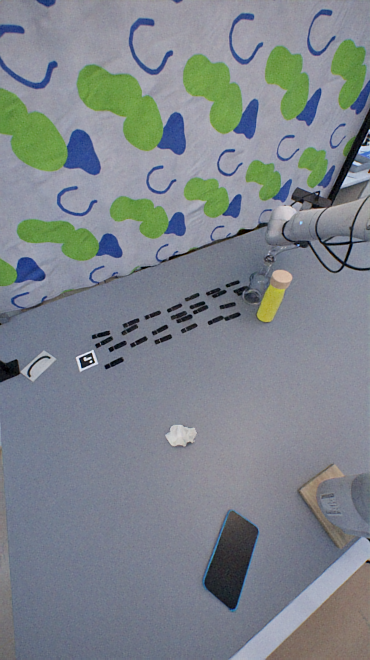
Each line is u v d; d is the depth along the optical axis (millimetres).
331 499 486
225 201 1047
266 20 667
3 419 683
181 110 721
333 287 969
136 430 655
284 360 774
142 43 587
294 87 842
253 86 771
